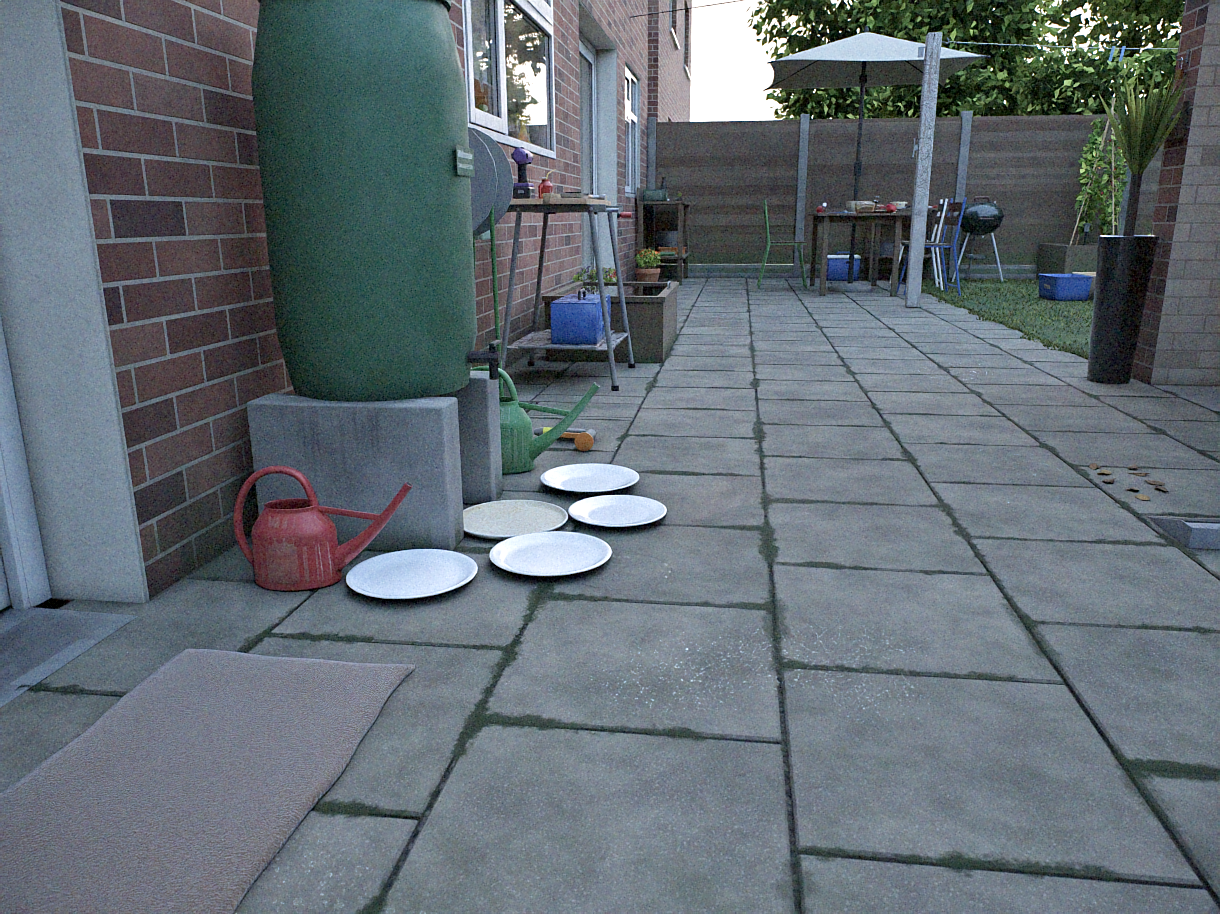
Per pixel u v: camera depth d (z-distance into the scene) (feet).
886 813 3.659
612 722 4.322
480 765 3.994
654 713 4.399
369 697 4.490
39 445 5.495
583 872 3.338
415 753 4.080
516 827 3.586
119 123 5.294
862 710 4.422
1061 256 30.905
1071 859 3.394
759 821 3.614
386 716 4.385
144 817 3.622
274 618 5.470
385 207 6.002
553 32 17.085
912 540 6.726
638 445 9.549
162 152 5.695
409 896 3.225
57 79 4.891
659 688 4.633
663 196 30.841
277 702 4.476
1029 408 11.272
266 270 6.992
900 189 33.469
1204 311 12.446
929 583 5.942
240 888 3.216
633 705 4.472
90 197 5.078
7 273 5.228
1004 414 10.930
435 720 4.347
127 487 5.502
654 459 8.998
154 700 4.475
